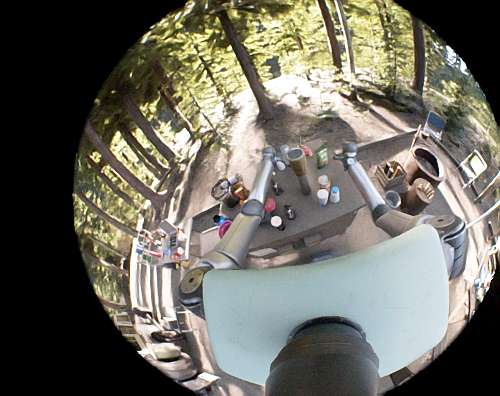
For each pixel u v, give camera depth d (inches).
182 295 4.39
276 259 60.63
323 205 30.19
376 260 3.09
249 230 13.93
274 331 2.49
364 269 3.04
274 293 3.34
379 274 2.75
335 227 40.38
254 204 17.64
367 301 2.40
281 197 34.88
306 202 31.94
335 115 104.93
